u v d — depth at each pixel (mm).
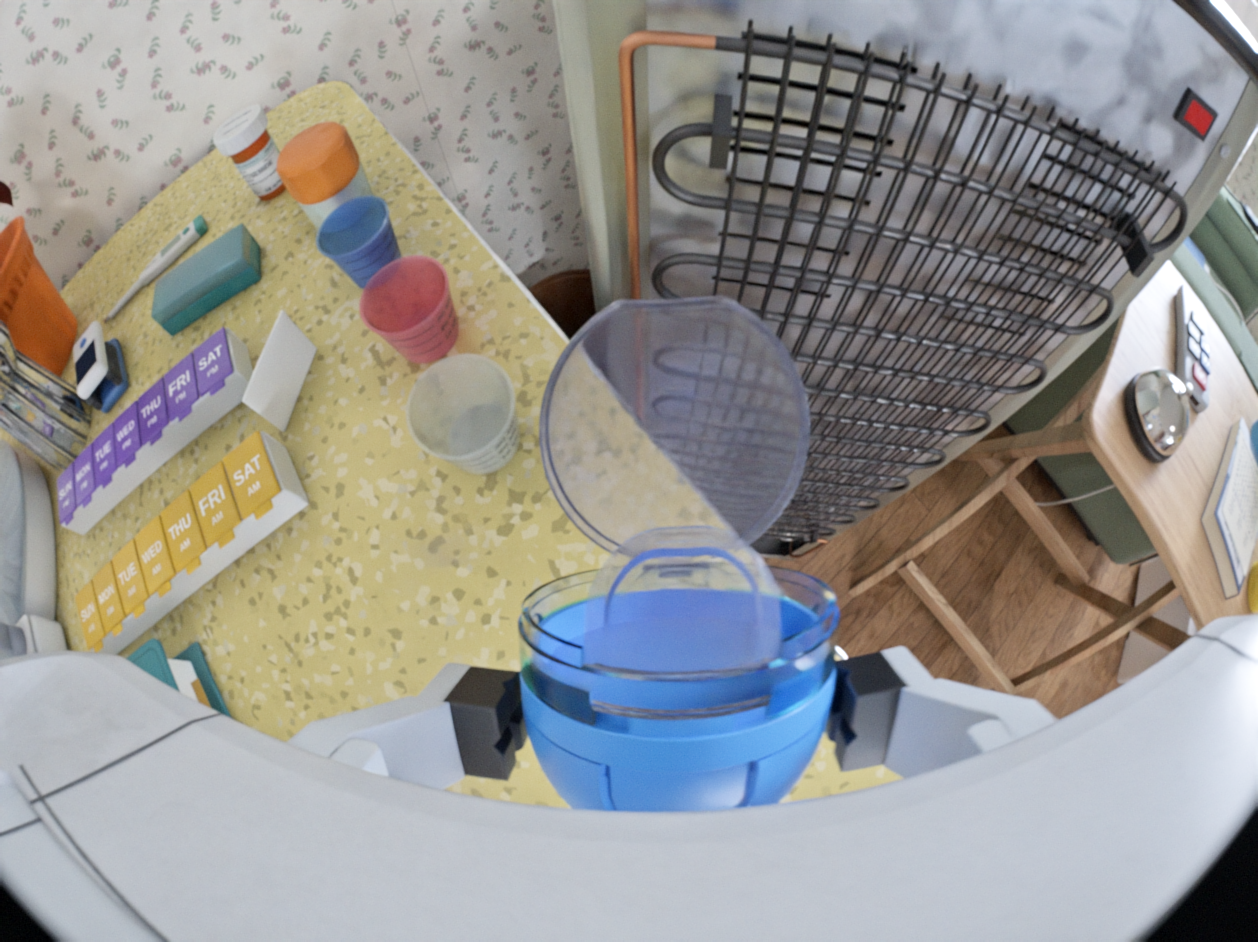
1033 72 111
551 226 858
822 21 128
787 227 190
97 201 338
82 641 174
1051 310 201
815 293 334
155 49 290
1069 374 637
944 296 203
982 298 212
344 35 425
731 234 278
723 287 257
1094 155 111
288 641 187
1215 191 93
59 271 339
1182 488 232
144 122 331
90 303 314
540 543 207
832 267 225
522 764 162
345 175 280
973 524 850
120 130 315
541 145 716
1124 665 582
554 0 147
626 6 139
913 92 139
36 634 142
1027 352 235
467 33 514
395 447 232
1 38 136
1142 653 540
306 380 253
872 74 125
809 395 332
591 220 236
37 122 228
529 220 816
